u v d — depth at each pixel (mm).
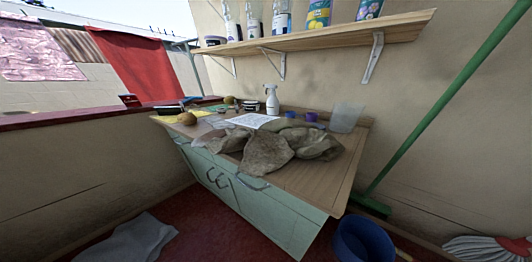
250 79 880
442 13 369
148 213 937
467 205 564
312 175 310
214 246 775
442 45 396
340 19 491
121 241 775
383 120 577
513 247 478
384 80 509
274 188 394
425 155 557
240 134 302
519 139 405
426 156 557
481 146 456
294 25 582
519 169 435
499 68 364
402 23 288
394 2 405
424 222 710
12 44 1130
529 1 258
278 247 776
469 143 468
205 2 773
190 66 3601
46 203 609
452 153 506
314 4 410
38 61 1243
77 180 656
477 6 337
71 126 581
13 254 593
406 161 609
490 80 381
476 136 450
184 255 734
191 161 904
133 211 909
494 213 527
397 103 522
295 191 274
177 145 857
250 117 730
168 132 810
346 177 306
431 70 432
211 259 720
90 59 1643
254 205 615
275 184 307
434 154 539
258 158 319
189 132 527
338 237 684
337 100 641
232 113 801
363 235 785
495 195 499
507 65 355
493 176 476
